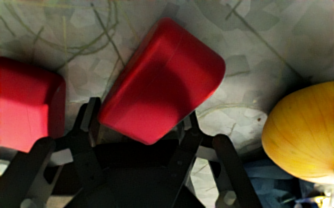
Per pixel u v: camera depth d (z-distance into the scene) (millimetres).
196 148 135
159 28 112
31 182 111
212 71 122
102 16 138
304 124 132
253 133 209
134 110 143
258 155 235
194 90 126
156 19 137
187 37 118
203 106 189
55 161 137
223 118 197
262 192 218
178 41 113
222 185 131
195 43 120
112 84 180
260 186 218
